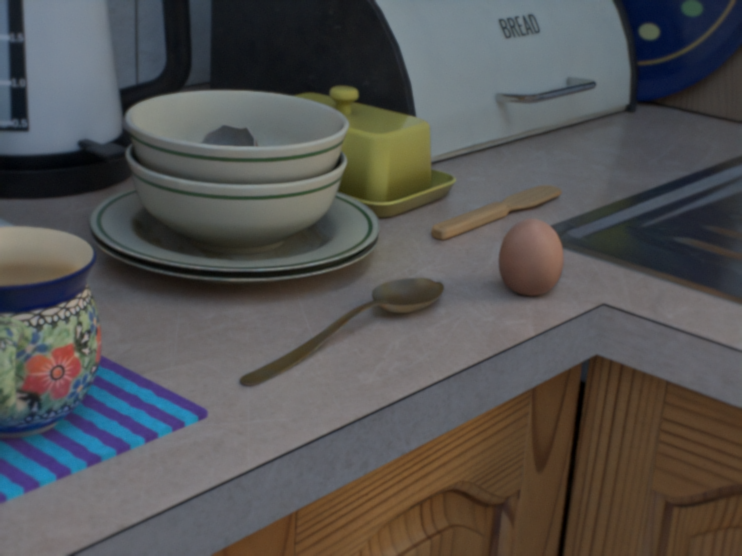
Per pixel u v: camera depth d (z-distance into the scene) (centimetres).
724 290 87.3
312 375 72.0
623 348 84.9
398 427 70.7
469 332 79.0
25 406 60.2
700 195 109.8
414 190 102.2
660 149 123.1
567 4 128.7
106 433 63.7
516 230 82.8
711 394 81.2
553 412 87.9
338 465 67.5
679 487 86.8
